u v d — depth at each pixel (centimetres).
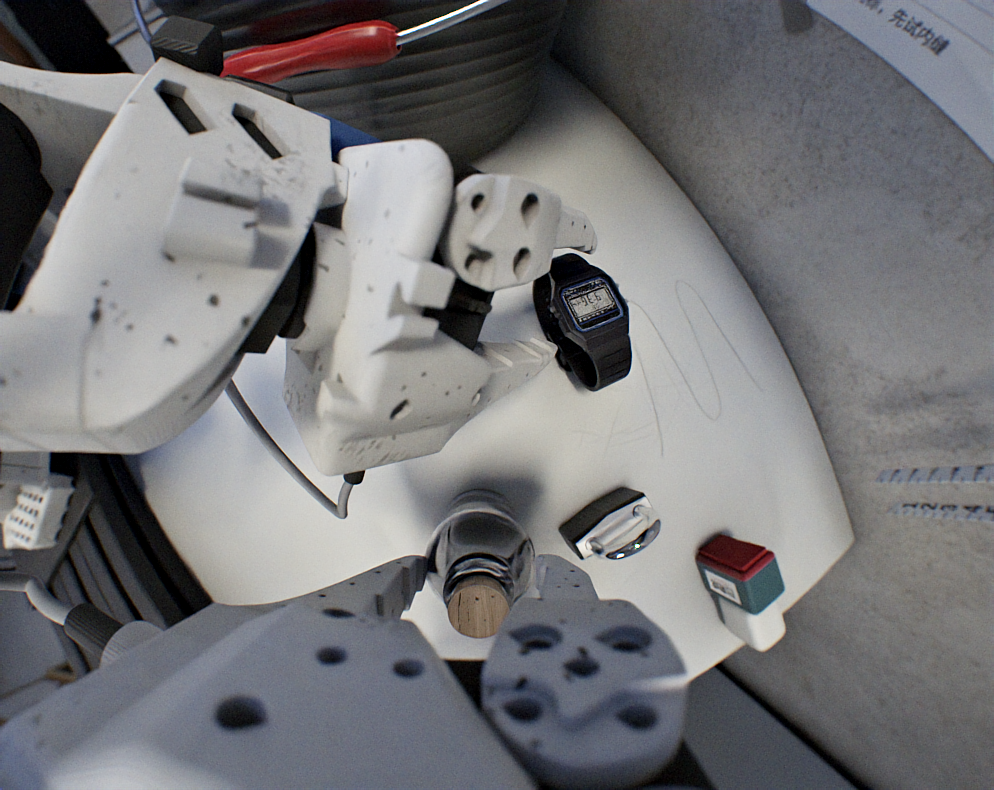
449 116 18.8
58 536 9.8
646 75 22.0
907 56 5.3
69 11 54.9
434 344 5.1
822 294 14.0
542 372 18.4
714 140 18.7
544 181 24.2
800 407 16.0
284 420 17.8
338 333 5.2
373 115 17.1
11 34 40.2
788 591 11.3
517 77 18.6
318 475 16.4
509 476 16.2
